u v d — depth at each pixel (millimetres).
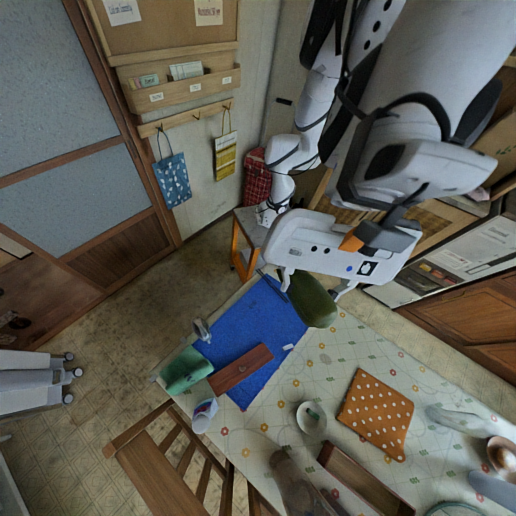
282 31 907
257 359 532
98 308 1360
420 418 475
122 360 1186
